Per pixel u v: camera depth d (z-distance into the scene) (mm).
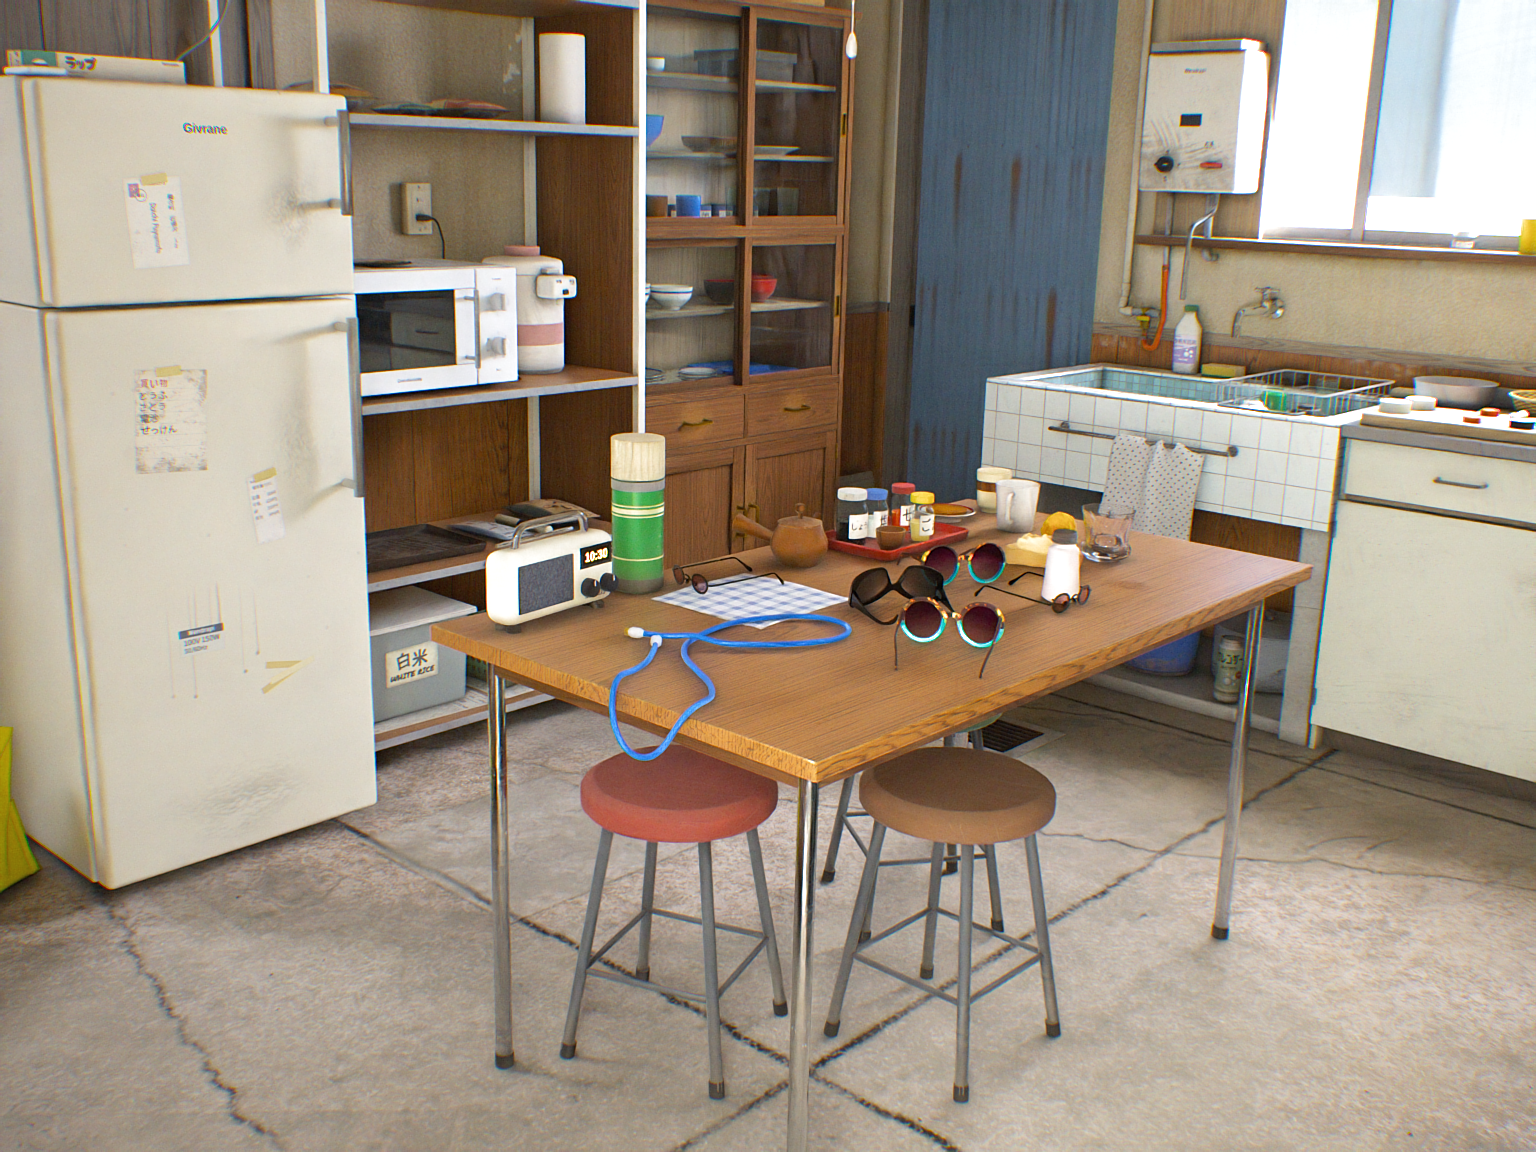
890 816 2244
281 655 2932
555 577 2151
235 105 2657
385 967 2608
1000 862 3064
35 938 2677
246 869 2956
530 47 3782
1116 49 4361
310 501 2915
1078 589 2339
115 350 2584
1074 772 3537
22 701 2890
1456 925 2849
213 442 2746
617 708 1902
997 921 2771
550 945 2696
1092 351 4581
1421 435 3382
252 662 2889
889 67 4903
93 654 2657
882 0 4828
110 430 2604
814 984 2587
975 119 4871
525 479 4138
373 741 3131
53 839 2904
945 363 5114
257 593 2869
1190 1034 2463
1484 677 3398
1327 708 3660
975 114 4868
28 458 2673
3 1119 2173
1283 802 3394
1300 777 3540
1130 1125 2222
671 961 2651
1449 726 3469
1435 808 3383
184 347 2672
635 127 3552
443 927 2749
